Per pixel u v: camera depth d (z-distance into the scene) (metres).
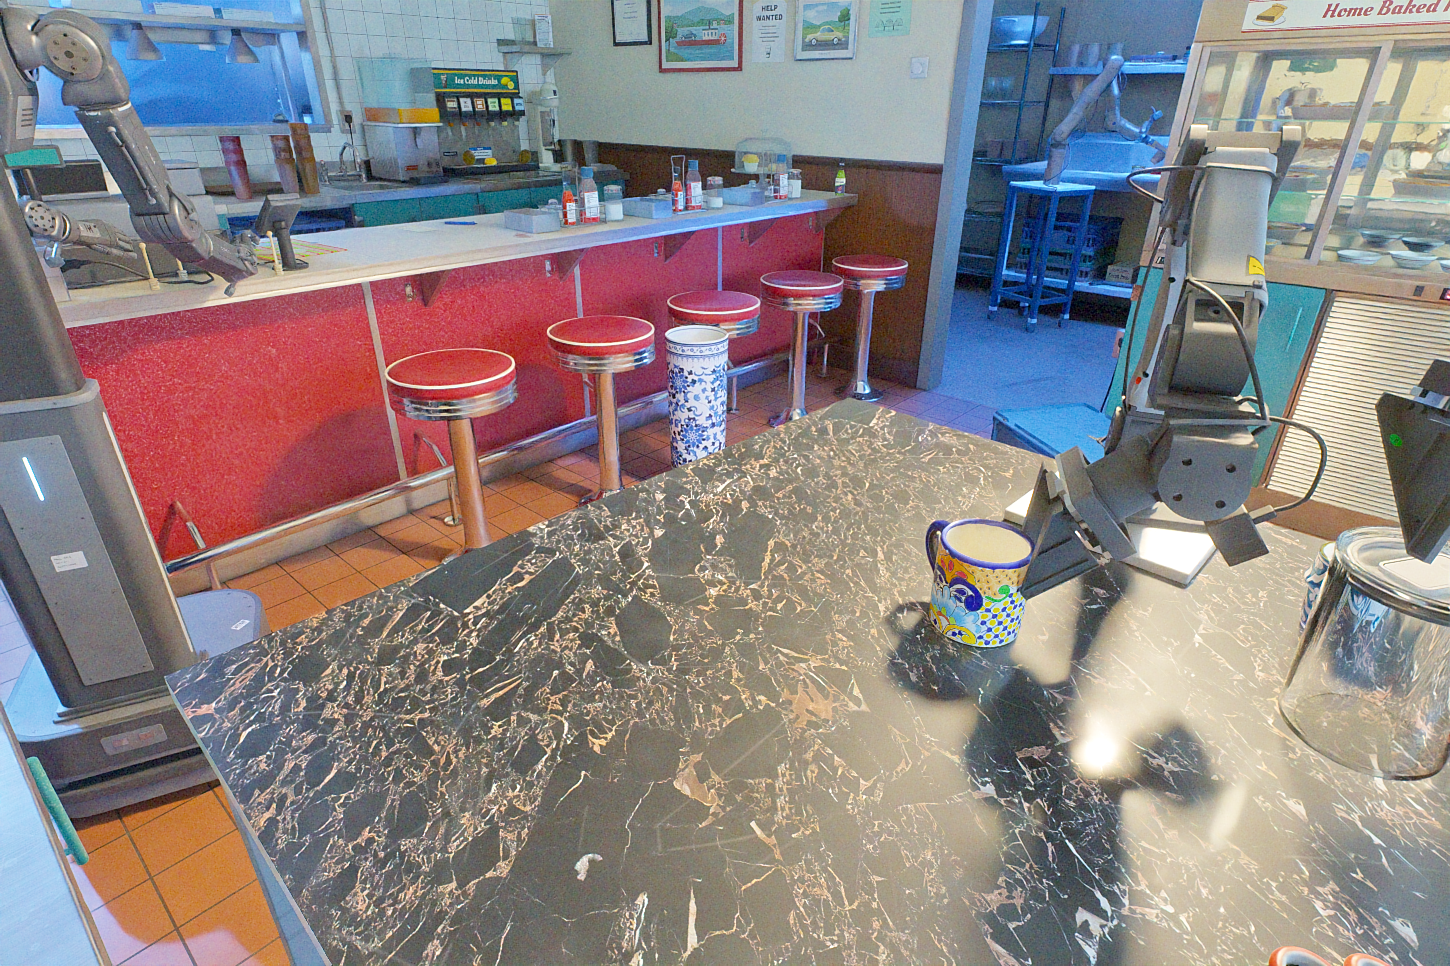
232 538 2.209
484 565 0.888
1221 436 0.585
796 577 0.870
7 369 1.294
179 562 2.111
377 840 0.561
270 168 4.056
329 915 0.510
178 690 0.700
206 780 1.666
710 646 0.760
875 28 3.593
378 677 0.717
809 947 0.493
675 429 2.805
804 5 3.777
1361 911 0.519
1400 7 2.103
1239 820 0.582
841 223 4.047
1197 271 0.651
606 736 0.653
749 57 4.091
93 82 1.342
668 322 2.945
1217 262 0.649
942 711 0.682
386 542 2.629
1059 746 0.646
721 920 0.508
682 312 2.848
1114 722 0.672
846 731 0.660
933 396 3.945
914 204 3.746
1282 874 0.542
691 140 4.530
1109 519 0.664
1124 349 2.849
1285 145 0.685
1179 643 0.770
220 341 2.189
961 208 3.697
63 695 1.524
